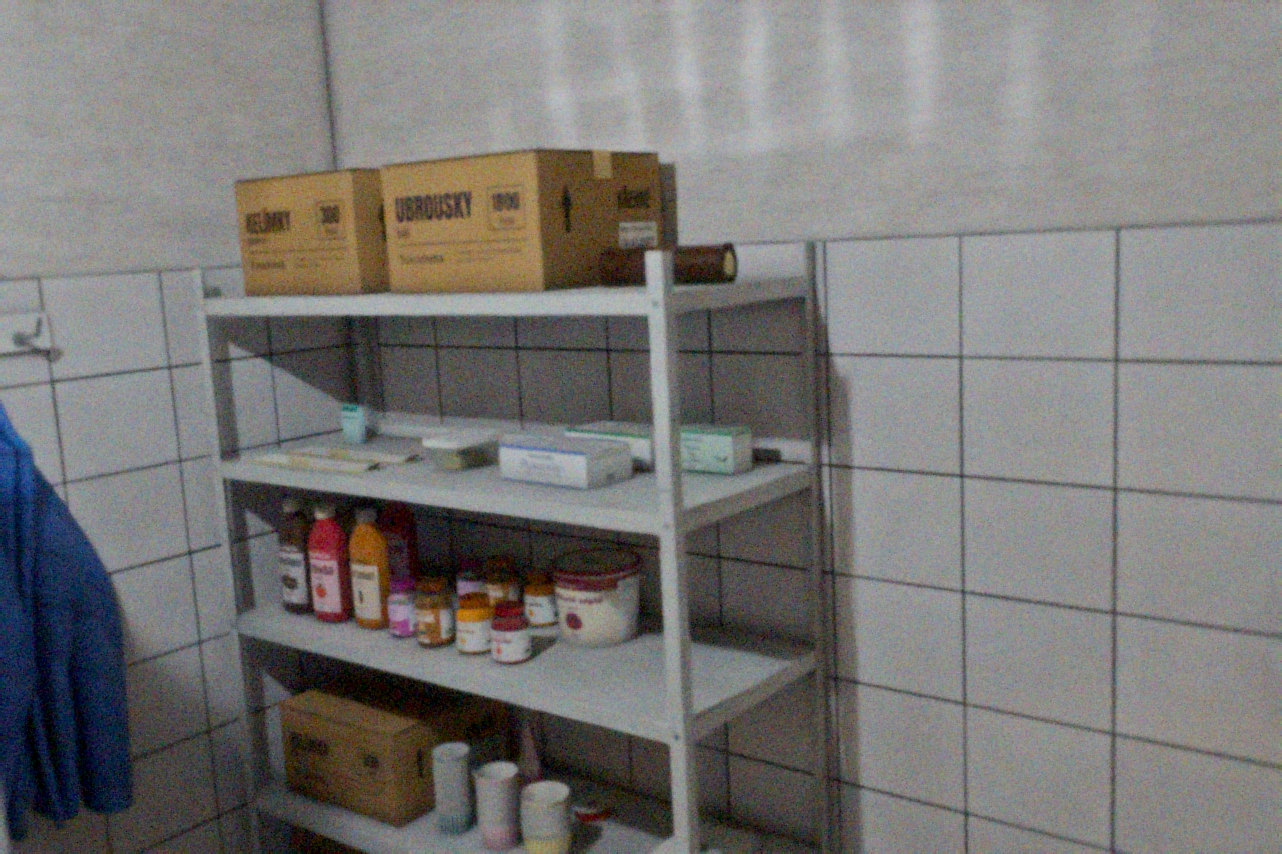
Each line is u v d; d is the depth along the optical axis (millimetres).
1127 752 1985
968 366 2046
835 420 2213
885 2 2043
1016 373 1999
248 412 2765
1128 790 1994
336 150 2917
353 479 2350
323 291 2405
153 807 2635
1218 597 1865
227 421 2724
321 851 2699
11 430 2224
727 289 1982
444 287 2204
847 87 2107
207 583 2707
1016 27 1921
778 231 2231
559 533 2665
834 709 2309
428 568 2940
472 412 2769
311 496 2913
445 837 2483
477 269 2149
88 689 2335
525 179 2050
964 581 2111
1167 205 1828
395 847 2454
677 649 1930
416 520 2939
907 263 2084
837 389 2201
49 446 2414
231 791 2786
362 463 2501
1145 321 1867
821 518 2262
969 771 2160
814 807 2371
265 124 2765
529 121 2545
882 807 2279
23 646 2144
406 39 2722
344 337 2964
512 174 2066
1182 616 1901
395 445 2707
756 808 2456
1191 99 1787
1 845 1467
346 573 2587
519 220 2073
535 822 2315
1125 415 1906
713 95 2270
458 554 2869
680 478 1904
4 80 2316
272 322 2801
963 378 2055
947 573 2127
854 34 2085
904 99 2049
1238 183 1767
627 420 2503
